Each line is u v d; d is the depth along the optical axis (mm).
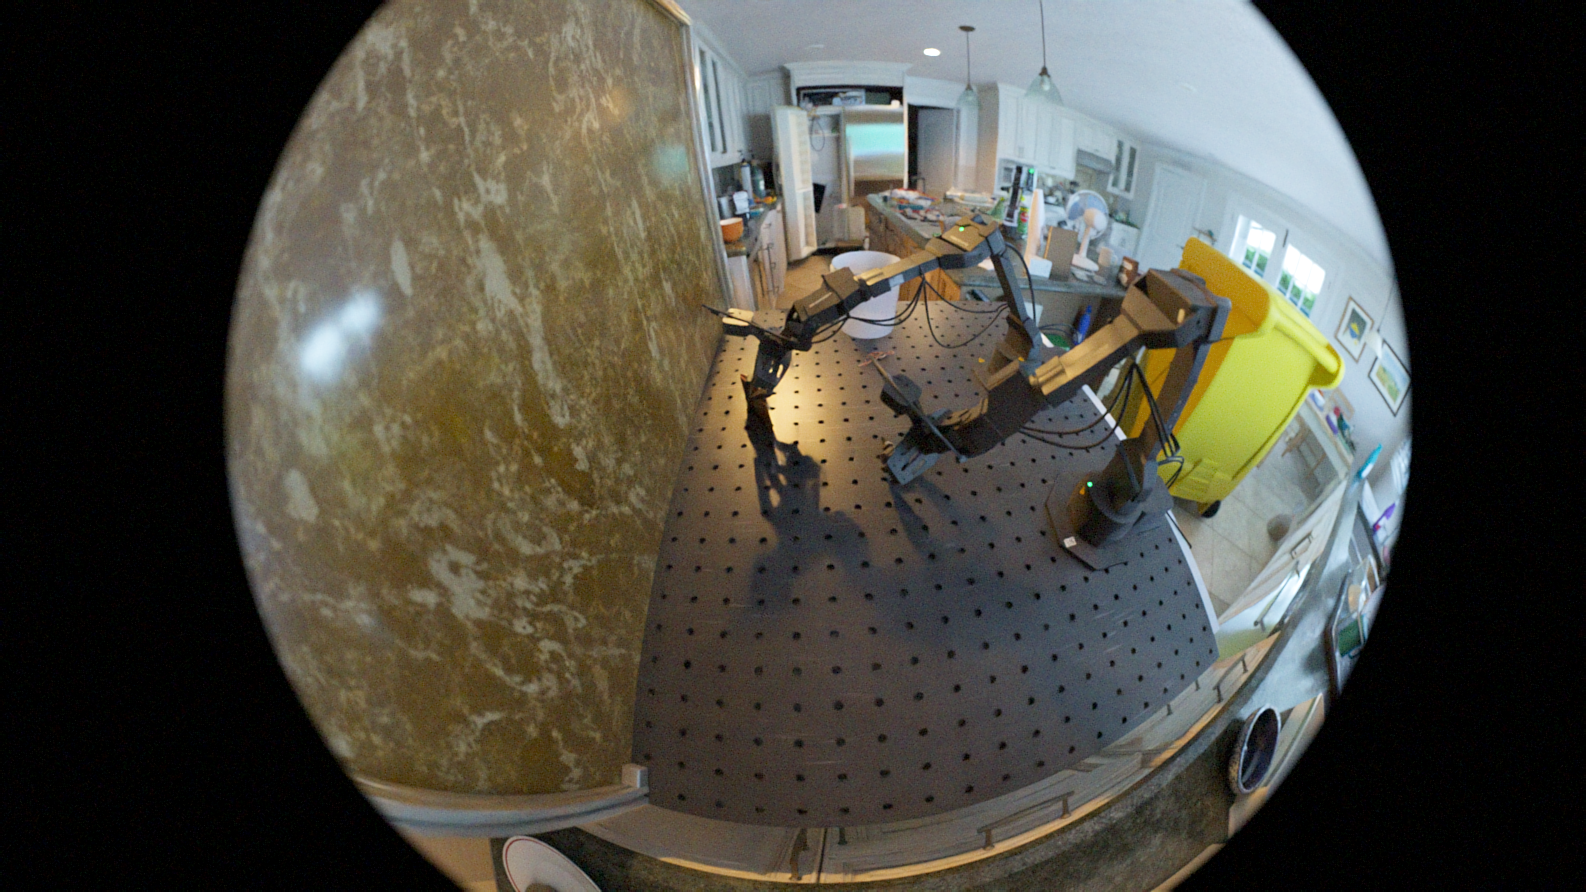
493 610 164
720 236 888
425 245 115
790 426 695
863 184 3396
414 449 122
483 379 198
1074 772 268
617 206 401
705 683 346
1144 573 363
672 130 550
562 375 313
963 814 271
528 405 257
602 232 374
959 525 503
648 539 473
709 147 1764
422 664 72
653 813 272
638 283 491
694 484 600
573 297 328
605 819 195
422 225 106
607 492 385
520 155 190
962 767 235
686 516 549
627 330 462
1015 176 1446
